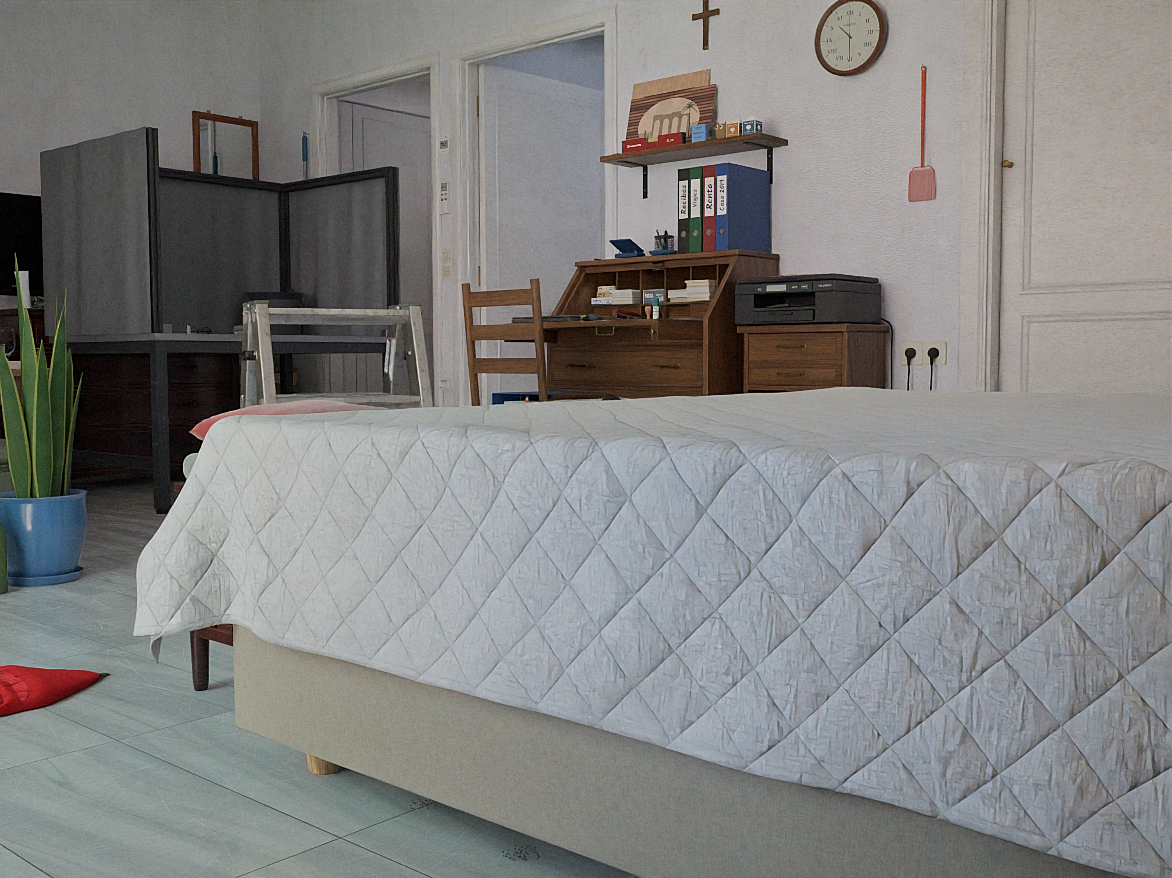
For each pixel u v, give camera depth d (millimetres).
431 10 5692
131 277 4744
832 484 1046
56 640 2608
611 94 4956
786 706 1088
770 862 1133
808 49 4345
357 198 5814
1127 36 3677
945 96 4007
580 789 1294
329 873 1421
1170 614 870
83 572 3443
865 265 4237
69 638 2626
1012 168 3936
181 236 5742
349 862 1452
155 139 4644
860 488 1028
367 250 5796
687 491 1150
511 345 5825
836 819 1082
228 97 6528
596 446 1242
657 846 1226
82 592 3146
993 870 985
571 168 6074
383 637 1472
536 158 5894
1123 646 892
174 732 1961
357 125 7196
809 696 1073
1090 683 909
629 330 4369
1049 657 928
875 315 4138
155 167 4650
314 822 1578
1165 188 3627
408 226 7531
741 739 1122
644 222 4894
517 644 1317
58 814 1609
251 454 1651
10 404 3206
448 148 5635
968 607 968
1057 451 1111
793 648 1084
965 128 3950
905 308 4143
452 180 5638
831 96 4292
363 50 6048
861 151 4224
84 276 4967
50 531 3220
